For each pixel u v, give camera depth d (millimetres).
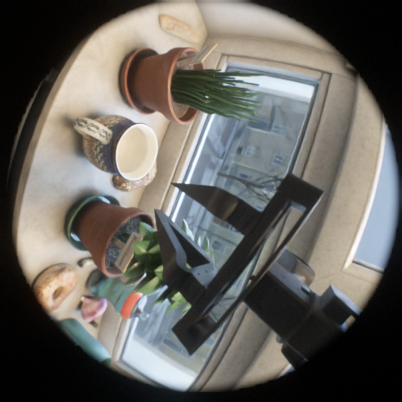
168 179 422
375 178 274
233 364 333
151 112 336
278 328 96
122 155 305
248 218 113
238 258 112
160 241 151
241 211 116
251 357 325
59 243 268
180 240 166
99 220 256
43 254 244
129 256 213
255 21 341
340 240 284
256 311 104
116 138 211
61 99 199
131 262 314
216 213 116
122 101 290
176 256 130
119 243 231
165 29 291
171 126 434
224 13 346
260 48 384
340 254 282
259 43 386
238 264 111
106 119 225
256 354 323
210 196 131
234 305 94
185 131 420
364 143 284
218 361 349
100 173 304
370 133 281
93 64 217
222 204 116
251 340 330
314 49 341
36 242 228
